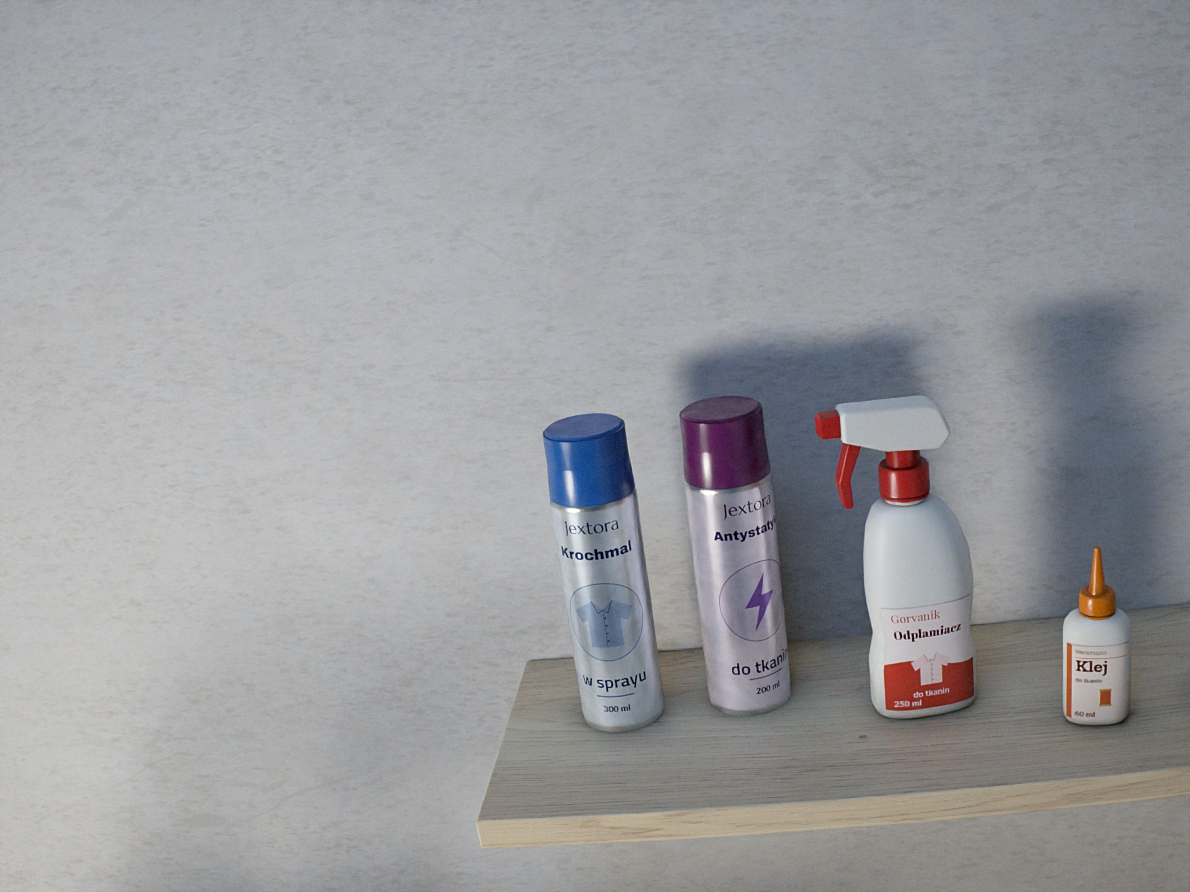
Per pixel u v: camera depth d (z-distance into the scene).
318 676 1.082
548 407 0.988
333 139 0.940
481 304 0.968
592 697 0.933
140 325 1.000
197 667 1.092
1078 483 0.966
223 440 1.023
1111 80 0.873
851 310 0.943
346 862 1.141
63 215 0.978
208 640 1.082
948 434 0.843
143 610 1.080
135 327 1.001
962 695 0.889
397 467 1.016
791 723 0.914
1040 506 0.975
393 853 1.132
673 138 0.917
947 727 0.879
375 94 0.927
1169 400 0.939
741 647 0.914
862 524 0.993
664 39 0.896
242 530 1.046
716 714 0.939
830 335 0.950
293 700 1.092
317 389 1.002
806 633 1.026
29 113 0.955
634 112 0.914
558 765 0.903
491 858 1.123
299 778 1.117
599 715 0.934
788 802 0.825
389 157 0.940
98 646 1.096
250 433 1.019
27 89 0.949
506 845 0.854
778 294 0.944
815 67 0.892
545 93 0.916
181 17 0.922
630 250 0.945
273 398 1.008
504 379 0.985
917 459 0.850
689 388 0.973
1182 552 0.975
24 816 1.166
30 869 1.186
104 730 1.123
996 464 0.968
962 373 0.949
